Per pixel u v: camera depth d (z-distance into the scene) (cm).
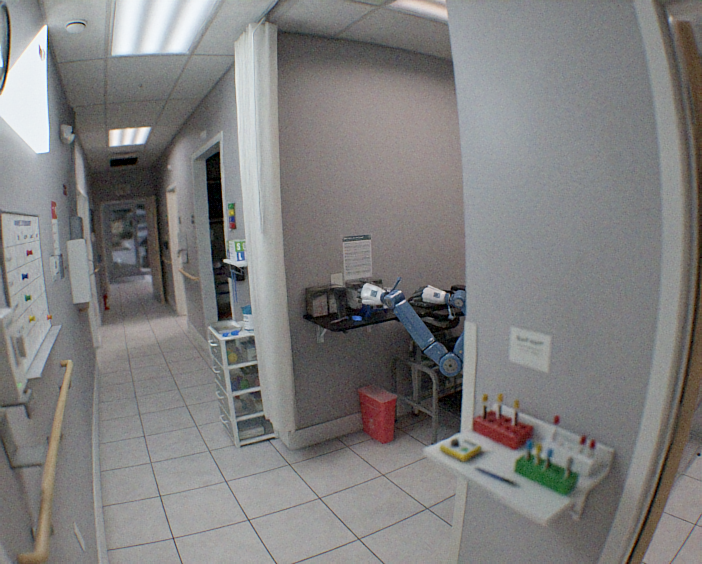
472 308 128.0
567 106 88.5
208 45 255.3
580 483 83.6
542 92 93.9
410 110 302.4
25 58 123.0
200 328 528.7
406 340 323.7
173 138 575.4
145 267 1438.4
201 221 468.4
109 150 585.0
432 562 172.0
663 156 68.7
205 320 484.6
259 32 219.2
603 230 86.3
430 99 310.1
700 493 164.5
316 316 276.1
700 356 77.6
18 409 106.2
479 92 112.1
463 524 139.1
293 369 281.8
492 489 88.5
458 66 116.8
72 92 289.4
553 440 97.1
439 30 252.8
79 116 365.3
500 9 97.9
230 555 181.6
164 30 218.0
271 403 254.6
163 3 182.8
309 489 240.3
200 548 185.1
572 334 97.2
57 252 248.7
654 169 72.1
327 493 235.7
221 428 319.5
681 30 65.8
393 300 219.3
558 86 89.3
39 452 93.5
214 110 360.4
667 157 67.9
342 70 272.8
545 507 78.3
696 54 65.6
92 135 462.4
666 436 77.0
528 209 105.0
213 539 193.1
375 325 308.6
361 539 193.8
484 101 111.2
